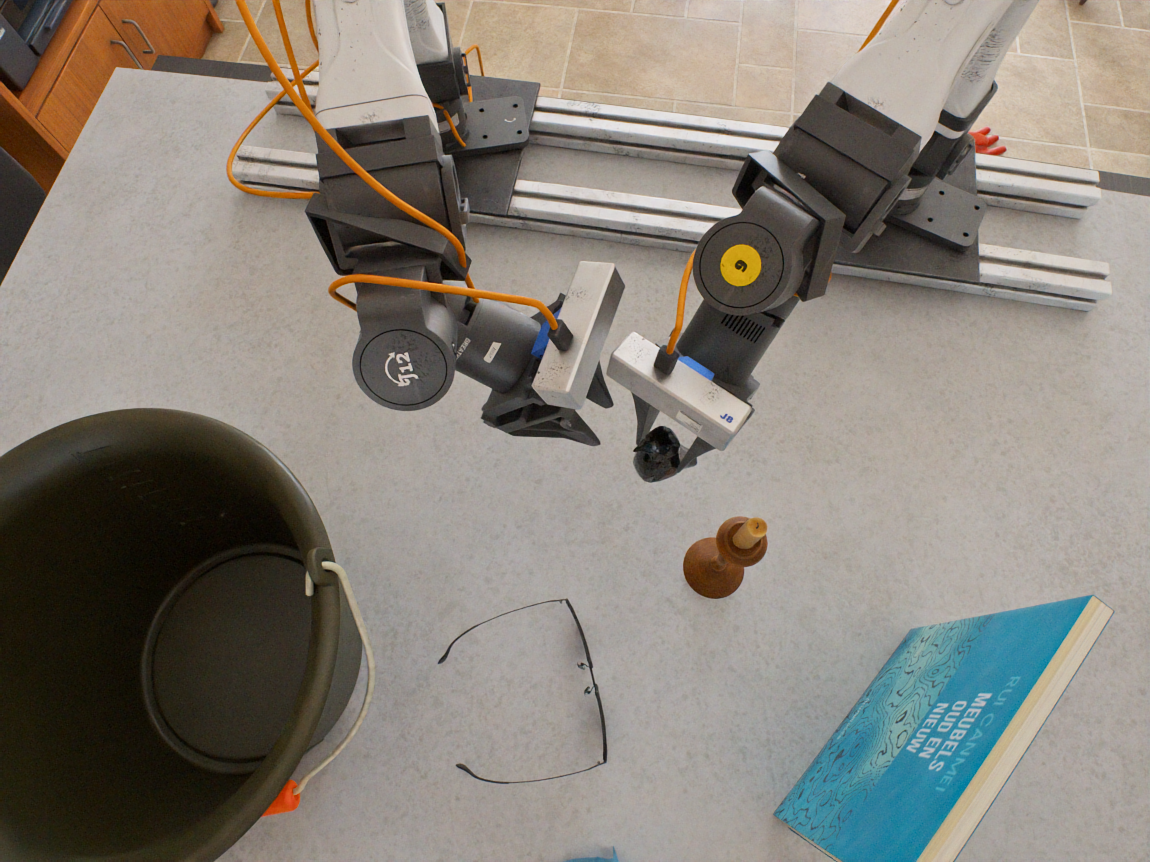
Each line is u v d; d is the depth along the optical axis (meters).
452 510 0.721
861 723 0.597
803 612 0.677
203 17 2.065
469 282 0.450
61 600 0.583
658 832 0.615
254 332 0.799
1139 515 0.699
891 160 0.417
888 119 0.423
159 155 0.893
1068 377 0.753
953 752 0.429
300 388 0.773
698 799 0.624
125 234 0.852
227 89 0.928
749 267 0.405
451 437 0.749
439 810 0.626
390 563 0.704
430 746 0.645
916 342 0.772
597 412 0.754
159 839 0.452
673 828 0.616
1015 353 0.764
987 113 1.974
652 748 0.639
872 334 0.777
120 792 0.546
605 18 2.137
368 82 0.401
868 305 0.789
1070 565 0.684
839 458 0.729
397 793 0.632
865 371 0.762
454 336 0.422
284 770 0.425
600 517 0.715
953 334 0.774
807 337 0.778
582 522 0.713
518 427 0.520
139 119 0.915
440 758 0.641
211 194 0.869
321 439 0.752
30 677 0.551
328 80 0.399
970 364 0.761
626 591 0.689
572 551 0.704
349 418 0.759
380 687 0.664
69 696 0.582
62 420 0.768
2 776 0.484
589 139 0.860
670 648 0.669
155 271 0.832
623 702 0.654
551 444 0.743
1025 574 0.683
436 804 0.628
